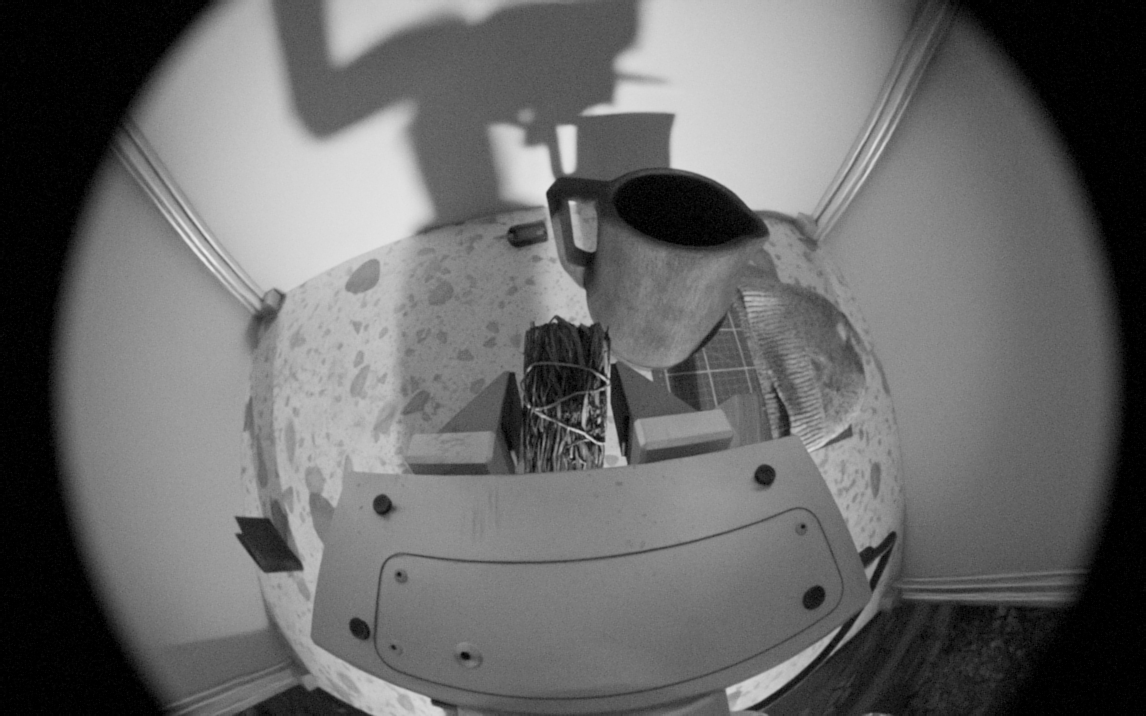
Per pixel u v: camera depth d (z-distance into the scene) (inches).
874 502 10.88
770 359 12.23
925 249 7.07
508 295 13.76
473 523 2.45
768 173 13.41
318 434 10.97
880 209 9.87
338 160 7.63
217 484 5.88
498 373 12.51
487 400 4.23
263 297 12.12
